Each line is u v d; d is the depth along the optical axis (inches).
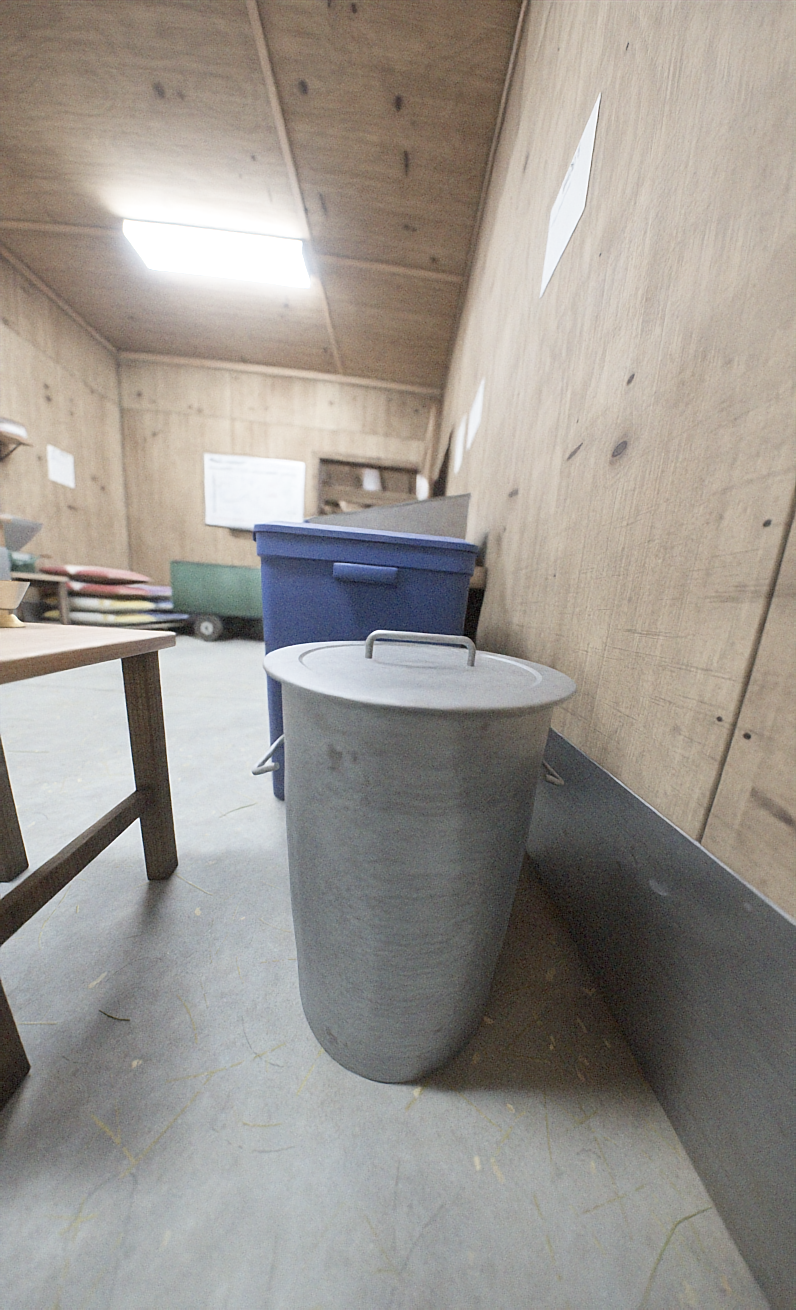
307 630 27.10
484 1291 8.25
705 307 13.30
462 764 9.44
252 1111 11.51
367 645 14.58
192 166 65.43
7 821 19.23
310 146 61.65
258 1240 8.77
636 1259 8.86
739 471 11.63
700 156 13.65
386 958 10.91
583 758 19.98
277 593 26.27
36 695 51.46
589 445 21.84
